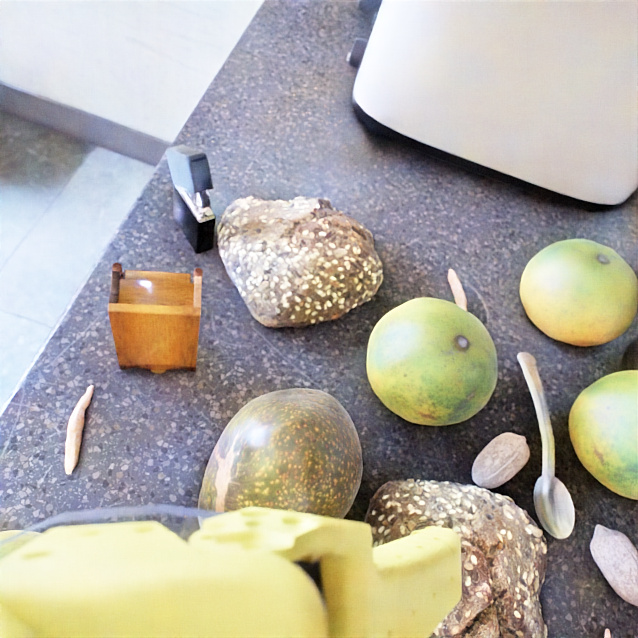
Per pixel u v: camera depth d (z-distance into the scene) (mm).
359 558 94
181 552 73
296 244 354
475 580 268
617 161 443
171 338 293
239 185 422
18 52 1318
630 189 473
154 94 1317
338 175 452
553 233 475
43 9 1208
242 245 358
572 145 439
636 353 402
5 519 276
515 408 377
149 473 302
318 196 435
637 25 362
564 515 341
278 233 357
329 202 414
